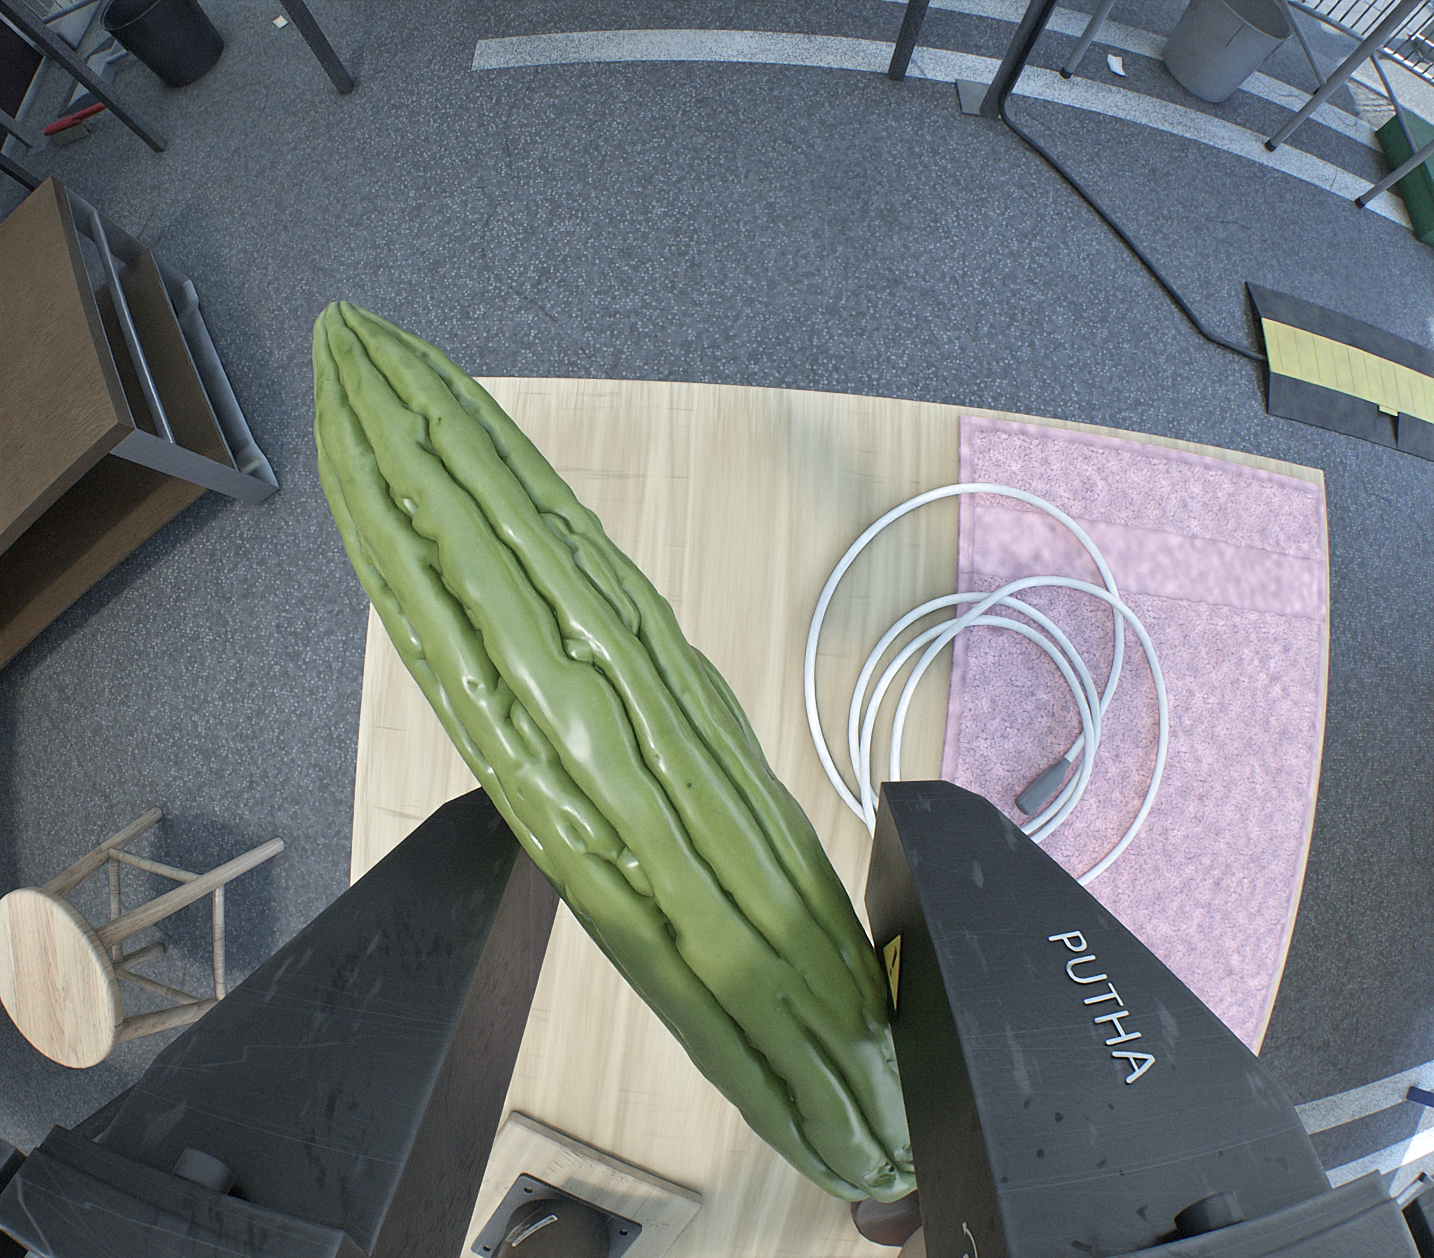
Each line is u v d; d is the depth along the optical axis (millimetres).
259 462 1270
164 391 1148
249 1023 68
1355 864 862
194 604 1286
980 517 363
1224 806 322
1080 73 1055
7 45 1391
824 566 381
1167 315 1010
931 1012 66
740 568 388
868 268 1115
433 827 101
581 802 83
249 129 1364
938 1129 58
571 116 1228
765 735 380
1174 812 329
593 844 82
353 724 1213
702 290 1162
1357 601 902
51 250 892
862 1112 81
